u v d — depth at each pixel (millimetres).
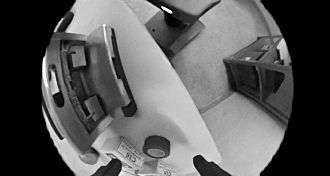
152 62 106
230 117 682
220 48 858
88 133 56
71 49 51
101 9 77
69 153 130
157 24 618
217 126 707
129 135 149
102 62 83
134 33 95
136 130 143
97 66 84
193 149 156
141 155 160
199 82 1001
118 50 102
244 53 716
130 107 105
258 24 606
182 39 746
